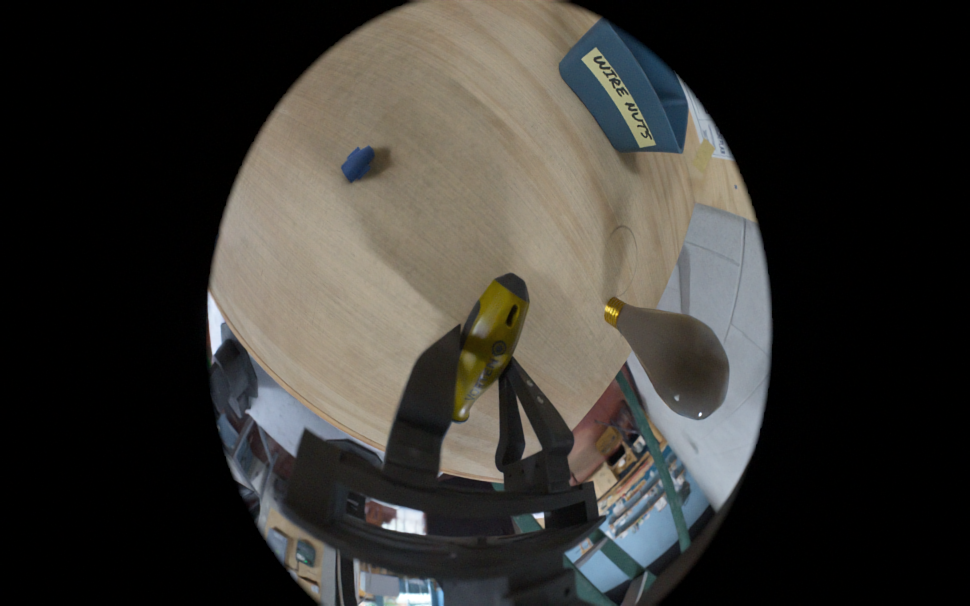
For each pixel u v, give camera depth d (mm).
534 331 155
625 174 115
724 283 169
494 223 114
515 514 55
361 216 89
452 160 91
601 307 166
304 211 70
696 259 236
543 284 140
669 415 1276
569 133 95
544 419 87
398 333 126
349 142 65
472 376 114
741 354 159
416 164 86
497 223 114
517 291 104
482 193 104
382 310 116
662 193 130
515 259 127
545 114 86
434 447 55
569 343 171
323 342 109
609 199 123
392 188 88
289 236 71
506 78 70
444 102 72
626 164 111
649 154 107
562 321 159
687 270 288
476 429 186
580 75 57
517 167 101
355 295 106
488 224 113
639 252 153
